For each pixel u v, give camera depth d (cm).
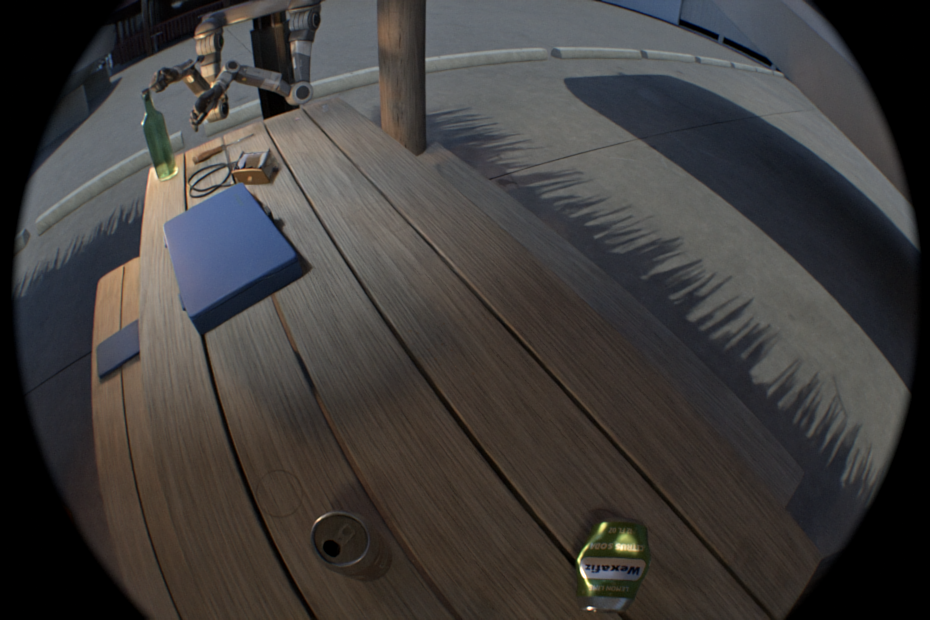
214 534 38.2
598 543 37.6
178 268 63.3
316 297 66.6
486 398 55.4
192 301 58.1
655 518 43.0
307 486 45.1
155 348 56.8
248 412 51.3
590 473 47.9
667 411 53.9
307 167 96.0
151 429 46.6
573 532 42.5
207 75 121.1
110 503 58.3
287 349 59.1
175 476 42.5
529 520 43.8
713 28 1102.7
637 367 59.3
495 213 134.5
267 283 64.5
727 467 47.0
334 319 63.6
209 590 32.5
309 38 121.9
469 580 38.5
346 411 52.9
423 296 67.6
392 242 76.5
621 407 54.6
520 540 42.0
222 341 59.2
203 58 100.6
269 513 41.8
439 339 61.9
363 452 49.1
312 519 42.2
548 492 46.3
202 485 42.6
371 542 31.4
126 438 71.5
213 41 112.2
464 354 60.2
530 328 63.9
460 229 79.7
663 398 55.4
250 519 40.8
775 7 160.9
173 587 49.9
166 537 57.7
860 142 167.7
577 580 36.0
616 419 53.3
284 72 146.4
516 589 37.7
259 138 110.0
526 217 133.8
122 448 69.3
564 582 38.1
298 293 67.0
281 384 54.9
